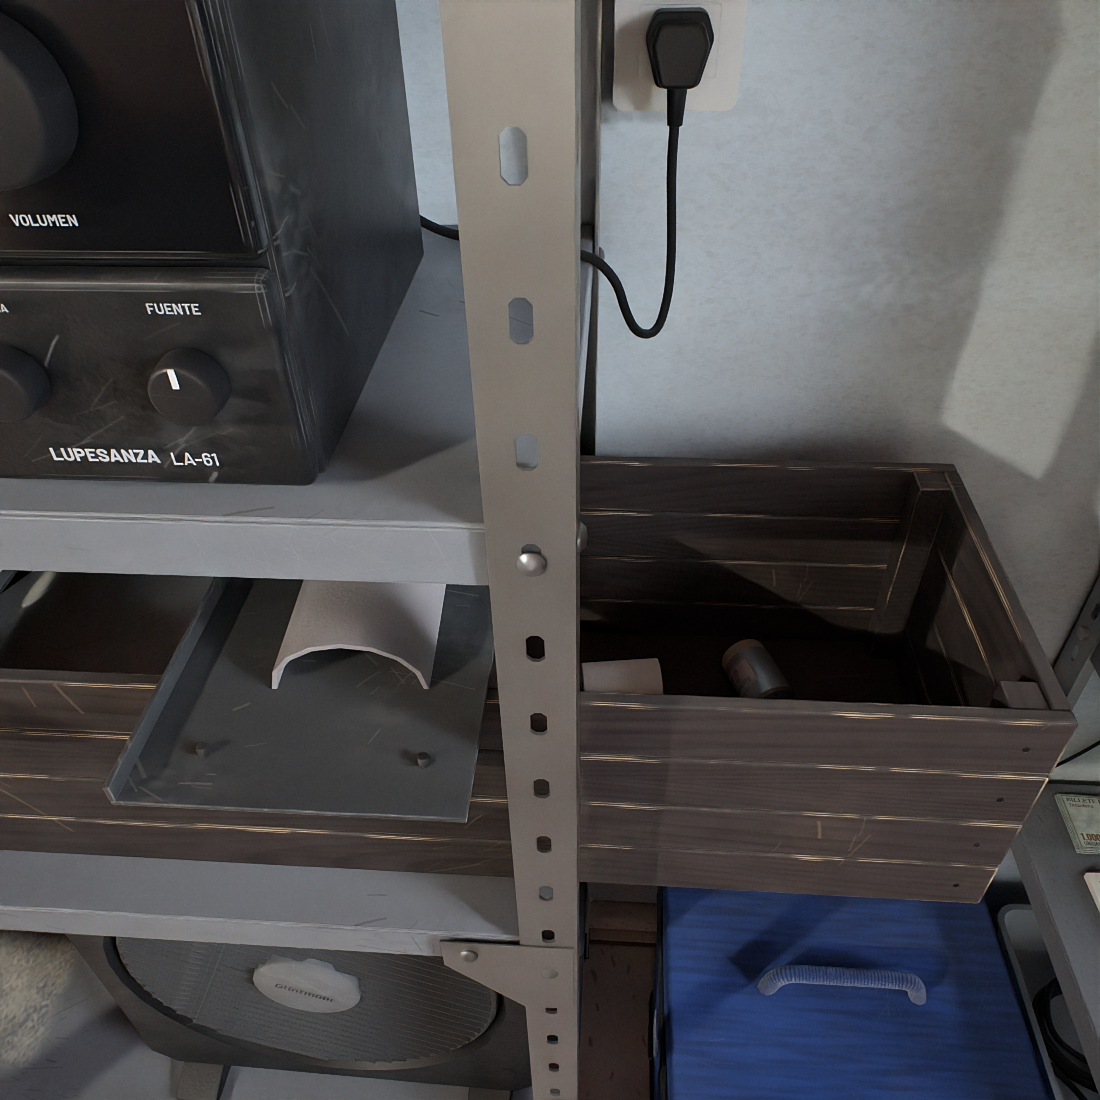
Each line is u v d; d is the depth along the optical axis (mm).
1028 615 795
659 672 658
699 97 523
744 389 672
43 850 604
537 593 364
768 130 555
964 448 691
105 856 606
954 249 594
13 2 251
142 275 304
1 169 263
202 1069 932
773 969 832
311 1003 806
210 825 572
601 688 653
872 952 869
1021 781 483
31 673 493
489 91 245
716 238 601
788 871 556
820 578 691
